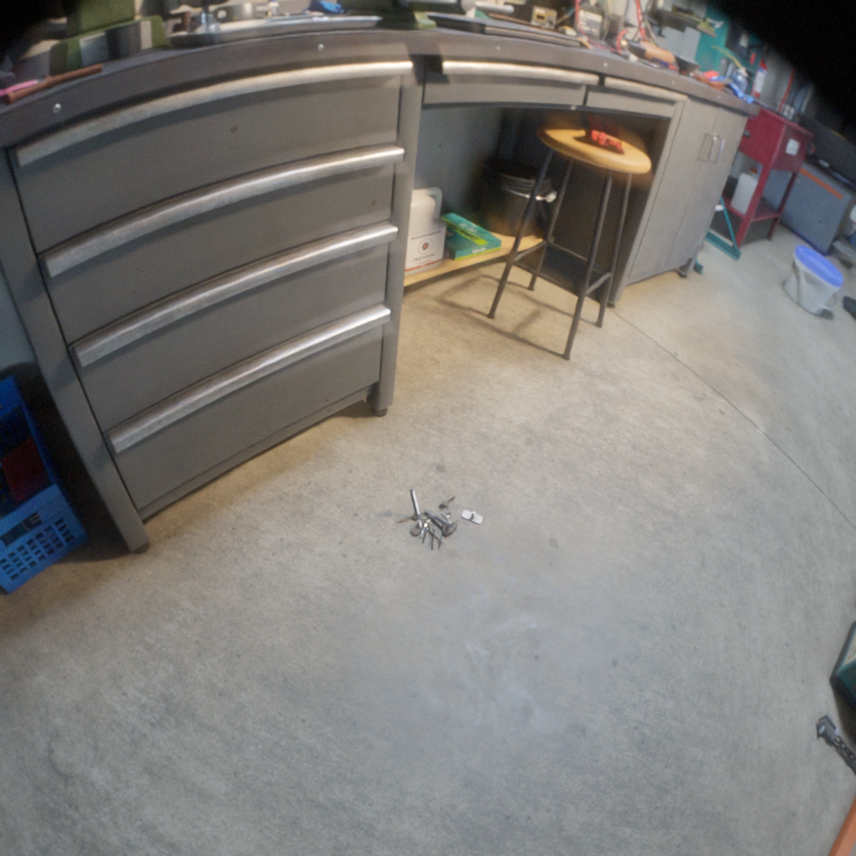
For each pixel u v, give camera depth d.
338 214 0.826
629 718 0.996
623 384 1.518
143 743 0.917
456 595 1.120
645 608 1.127
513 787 0.922
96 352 0.694
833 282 1.877
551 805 0.905
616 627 1.100
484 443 1.341
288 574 1.122
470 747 0.959
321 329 1.008
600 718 0.995
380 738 0.960
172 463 1.005
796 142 1.797
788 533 1.273
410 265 1.462
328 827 0.870
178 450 0.993
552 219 1.474
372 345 1.142
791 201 2.720
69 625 1.024
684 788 0.919
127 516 1.015
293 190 0.735
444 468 1.290
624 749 0.963
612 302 1.720
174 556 1.126
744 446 1.437
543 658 1.057
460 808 0.900
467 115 1.493
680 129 1.152
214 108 0.545
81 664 0.983
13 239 0.501
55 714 0.923
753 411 1.537
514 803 0.907
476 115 1.511
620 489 1.298
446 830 0.878
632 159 1.053
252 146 0.630
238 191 0.650
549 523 1.228
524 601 1.121
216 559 1.129
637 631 1.097
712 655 1.073
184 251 0.701
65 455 1.258
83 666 0.982
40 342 0.641
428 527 1.201
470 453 1.321
